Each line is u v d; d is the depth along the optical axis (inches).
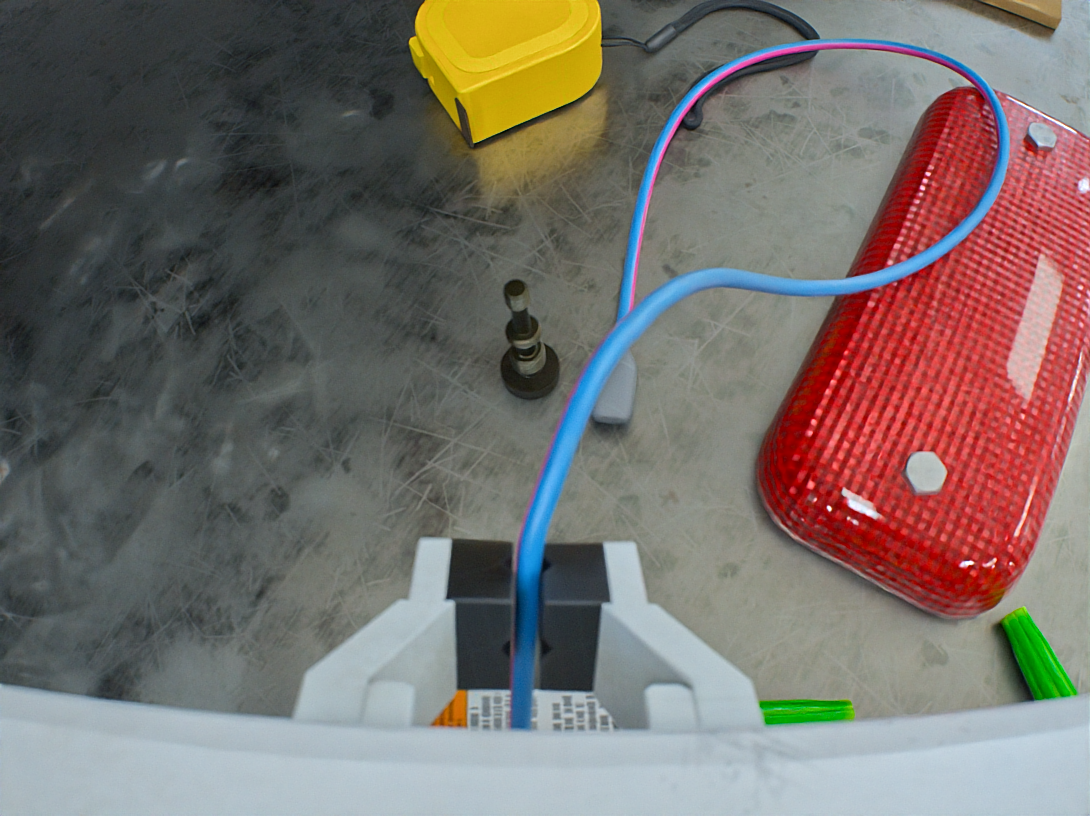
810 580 8.02
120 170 11.21
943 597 7.27
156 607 8.52
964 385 7.67
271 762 3.00
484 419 9.05
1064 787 2.80
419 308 9.69
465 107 9.95
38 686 8.25
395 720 3.62
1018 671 7.38
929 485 7.22
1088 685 7.21
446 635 4.49
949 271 8.20
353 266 10.03
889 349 7.90
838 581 7.98
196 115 11.48
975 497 7.22
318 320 9.76
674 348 9.18
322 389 9.38
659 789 2.95
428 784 2.95
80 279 10.46
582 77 10.43
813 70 10.73
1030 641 7.17
